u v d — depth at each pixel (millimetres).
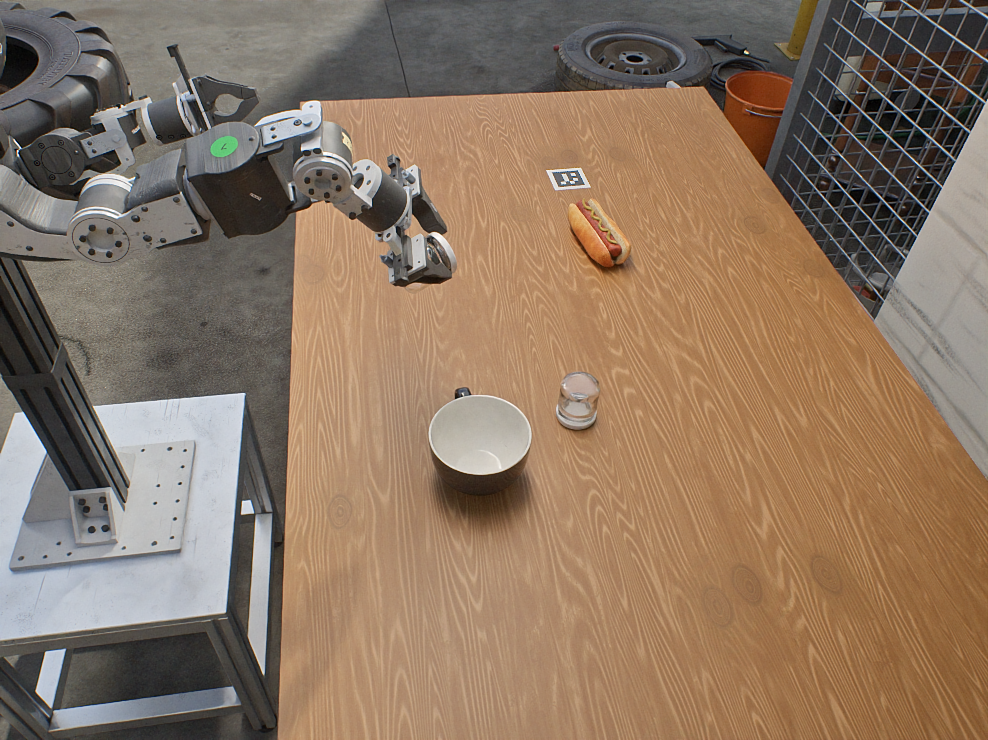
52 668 1435
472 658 804
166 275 2435
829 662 815
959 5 2282
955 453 1017
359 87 3346
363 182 793
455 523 916
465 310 1178
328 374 1076
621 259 1243
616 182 1439
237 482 1334
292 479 951
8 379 1036
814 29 1580
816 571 889
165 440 1390
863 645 829
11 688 1249
